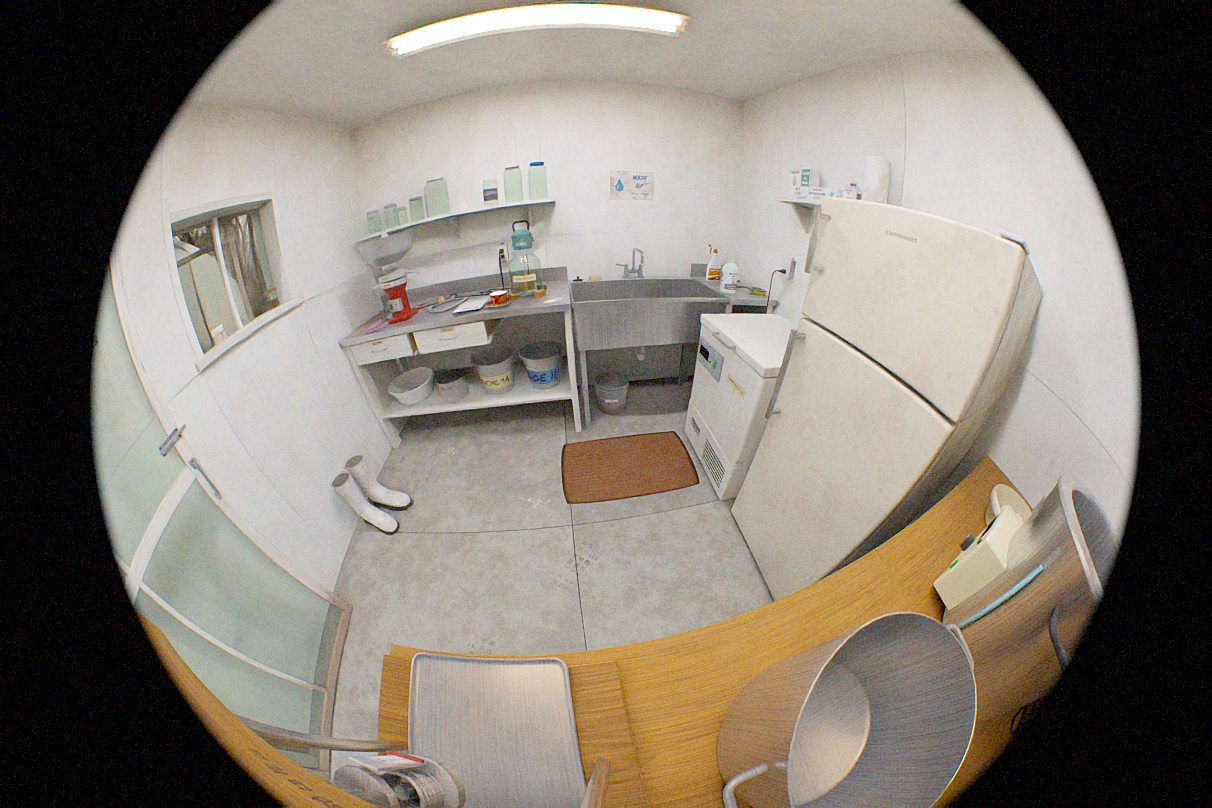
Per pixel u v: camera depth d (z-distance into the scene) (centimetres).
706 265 204.2
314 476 100.1
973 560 18.4
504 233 169.9
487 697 19.8
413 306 164.3
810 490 82.6
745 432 119.7
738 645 28.8
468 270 178.6
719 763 15.2
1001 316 21.5
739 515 131.4
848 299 60.9
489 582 112.4
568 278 196.3
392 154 118.0
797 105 93.6
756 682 21.6
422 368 194.6
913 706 9.5
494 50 70.6
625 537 135.1
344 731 34.8
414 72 67.1
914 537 35.7
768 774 8.2
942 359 36.8
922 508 72.8
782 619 30.7
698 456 173.8
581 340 161.7
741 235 188.3
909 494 49.7
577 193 163.6
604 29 64.9
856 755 10.3
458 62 72.5
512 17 44.6
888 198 71.6
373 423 161.8
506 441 191.6
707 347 144.9
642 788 12.2
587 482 163.0
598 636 95.5
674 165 160.0
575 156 148.9
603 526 140.4
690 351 236.9
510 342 215.5
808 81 77.3
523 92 116.4
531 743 16.0
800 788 9.5
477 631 92.6
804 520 85.0
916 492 50.7
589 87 121.2
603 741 17.0
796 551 88.0
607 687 22.3
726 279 164.7
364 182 122.0
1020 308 20.9
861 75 48.8
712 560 122.6
